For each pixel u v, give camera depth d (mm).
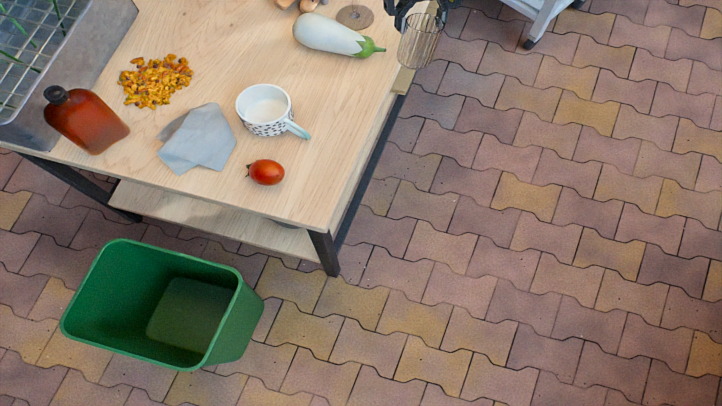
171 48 1242
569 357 1892
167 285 1940
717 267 1986
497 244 2016
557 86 2217
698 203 2061
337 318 1936
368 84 1212
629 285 1967
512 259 1999
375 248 2014
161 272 1848
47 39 1094
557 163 2114
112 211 2062
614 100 2196
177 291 1939
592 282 1971
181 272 1876
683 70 2237
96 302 1548
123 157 1161
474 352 1898
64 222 2050
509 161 2117
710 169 2103
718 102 2191
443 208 2060
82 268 1996
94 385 1871
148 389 1866
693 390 1857
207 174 1148
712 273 1979
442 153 2129
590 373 1875
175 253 1483
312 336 1918
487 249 2011
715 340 1907
